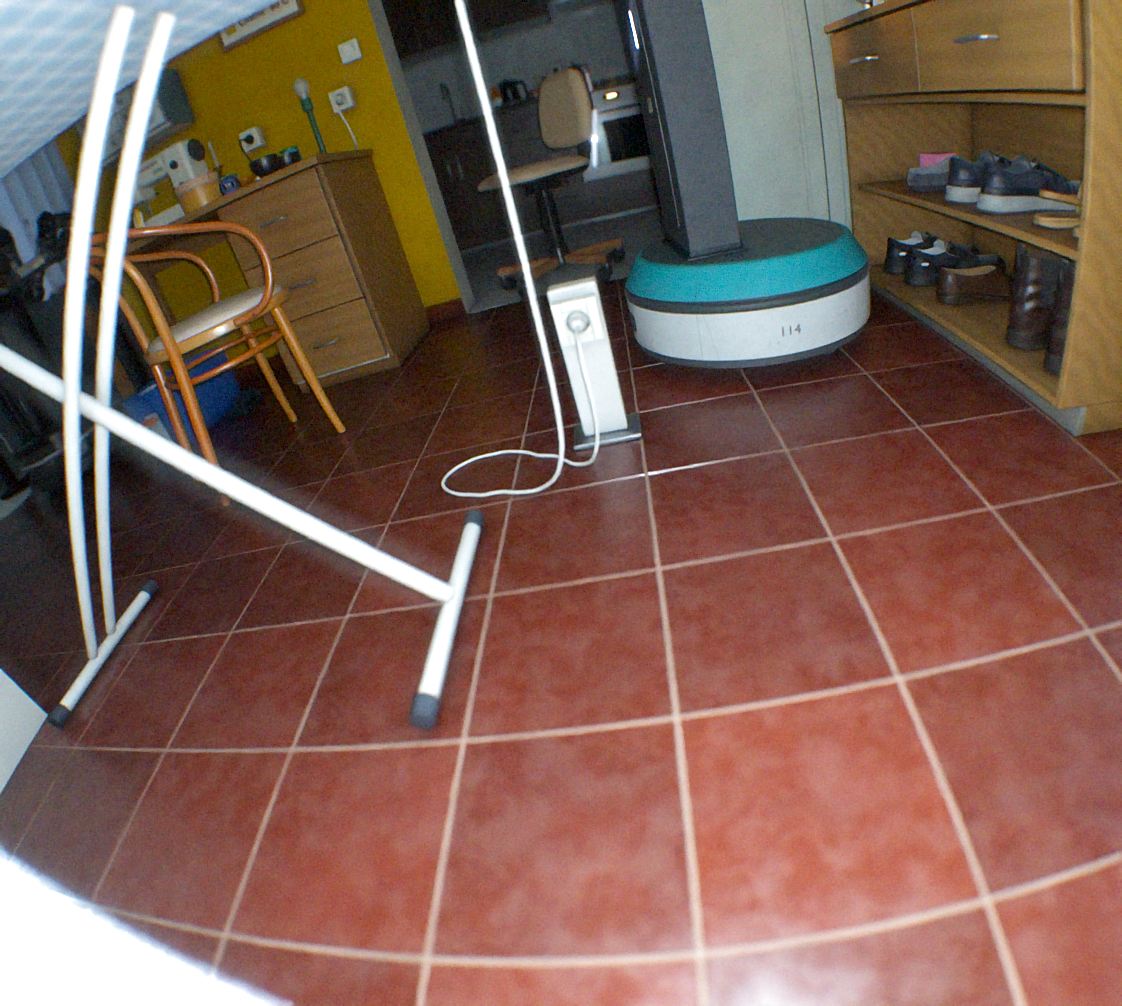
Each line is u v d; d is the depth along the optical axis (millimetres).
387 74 1783
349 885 535
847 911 418
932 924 386
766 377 1244
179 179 1692
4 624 1219
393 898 517
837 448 965
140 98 456
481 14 3194
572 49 3581
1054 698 506
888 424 989
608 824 543
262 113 1836
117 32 363
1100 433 817
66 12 311
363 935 487
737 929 432
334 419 1562
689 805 540
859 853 455
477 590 886
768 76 1426
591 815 555
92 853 602
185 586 1118
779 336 1157
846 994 364
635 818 541
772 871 465
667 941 438
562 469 1120
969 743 503
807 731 571
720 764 567
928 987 347
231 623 968
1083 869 371
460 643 801
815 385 1166
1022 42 581
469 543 946
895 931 392
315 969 462
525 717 674
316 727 728
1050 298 879
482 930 477
